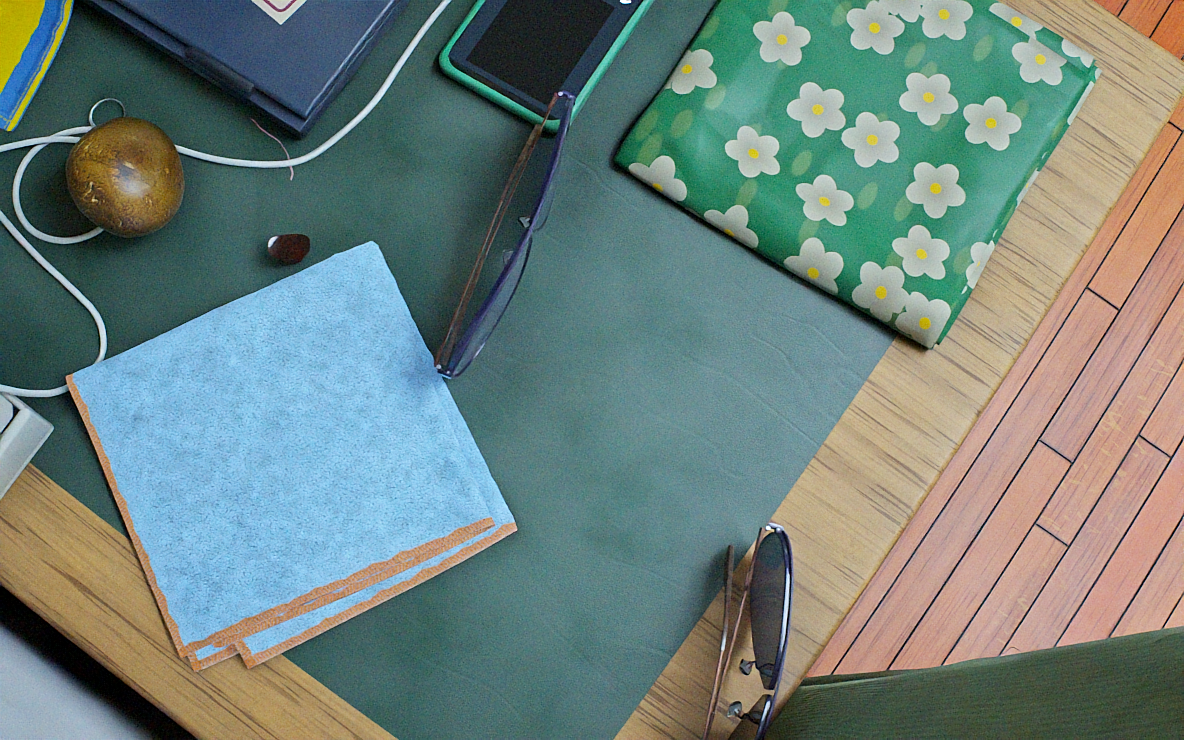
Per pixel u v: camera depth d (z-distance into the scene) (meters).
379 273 0.774
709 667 0.747
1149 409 1.550
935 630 1.498
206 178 0.794
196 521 0.747
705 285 0.787
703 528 0.761
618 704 0.742
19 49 0.801
